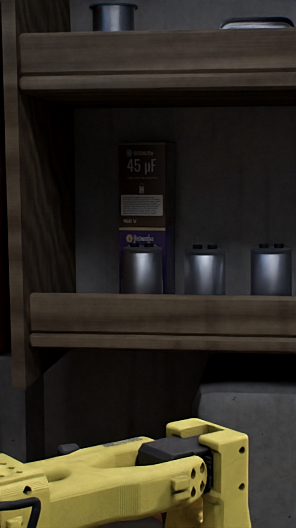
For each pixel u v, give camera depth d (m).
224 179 1.298
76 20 1.278
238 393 1.078
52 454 1.366
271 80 0.982
